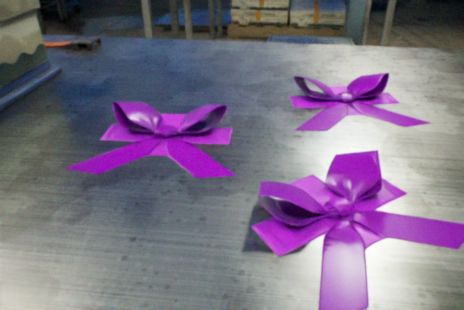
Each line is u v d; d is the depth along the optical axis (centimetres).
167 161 39.8
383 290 26.2
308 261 28.4
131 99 53.0
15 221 32.0
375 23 450.7
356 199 33.3
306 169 38.6
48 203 34.0
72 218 32.3
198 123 46.8
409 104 51.9
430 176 37.7
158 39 78.1
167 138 43.6
